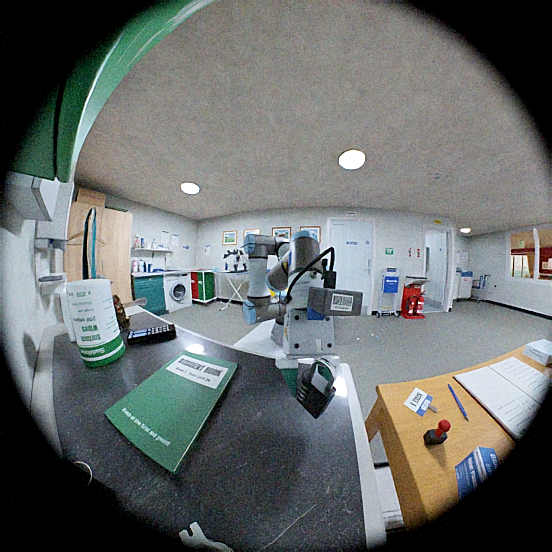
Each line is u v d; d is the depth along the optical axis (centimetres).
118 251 131.6
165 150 89.9
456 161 63.1
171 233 271.8
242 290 323.0
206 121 71.7
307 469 6.4
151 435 6.2
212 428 10.6
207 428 10.4
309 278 19.2
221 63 29.9
